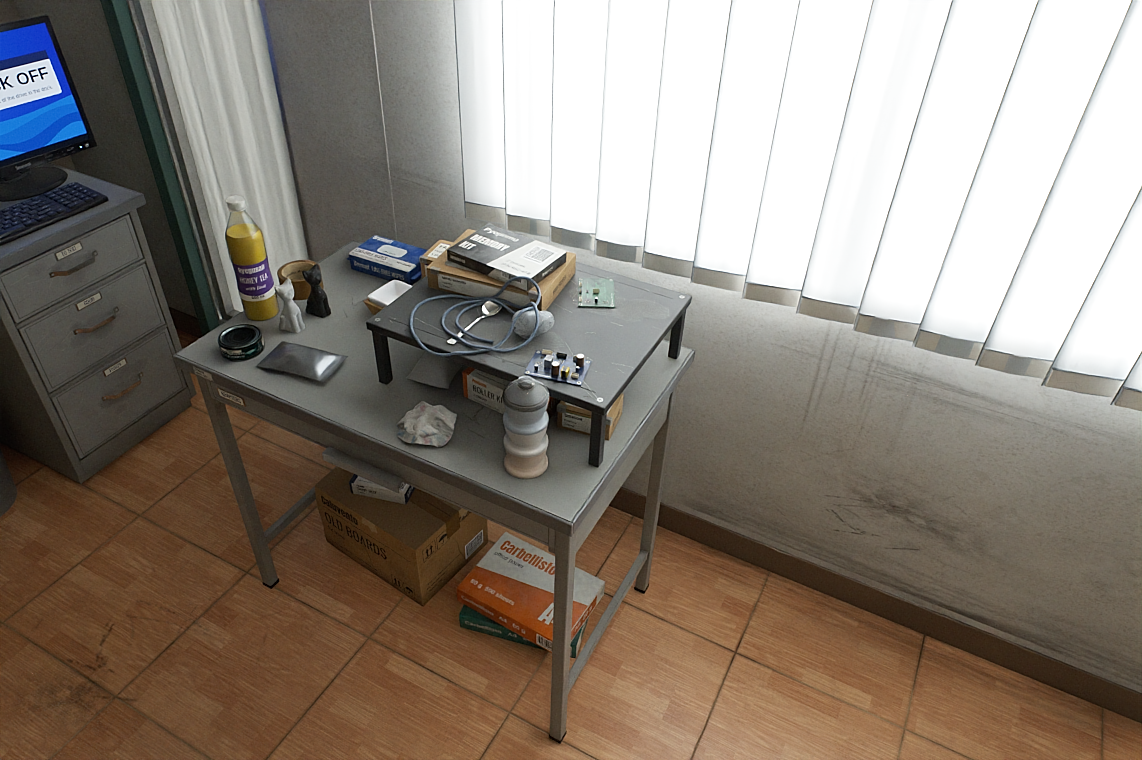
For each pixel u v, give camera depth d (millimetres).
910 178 1387
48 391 2130
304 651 1954
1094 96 1198
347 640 1981
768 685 1920
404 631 2005
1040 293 1392
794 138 1446
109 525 2239
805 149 1452
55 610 2023
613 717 1846
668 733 1820
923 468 1785
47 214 2021
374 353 1645
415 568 1974
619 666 1947
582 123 1637
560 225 1793
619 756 1776
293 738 1786
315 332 1696
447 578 2112
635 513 2312
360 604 2063
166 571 2125
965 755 1801
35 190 2133
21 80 2066
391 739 1791
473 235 1602
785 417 1888
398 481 1505
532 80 1638
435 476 1413
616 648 1985
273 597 2071
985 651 1975
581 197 1735
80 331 2149
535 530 1403
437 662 1941
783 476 1988
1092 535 1680
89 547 2178
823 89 1383
